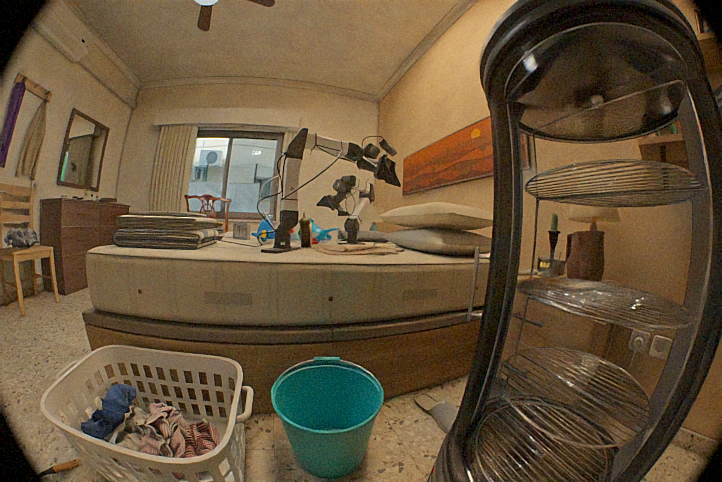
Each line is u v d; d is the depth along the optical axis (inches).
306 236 37.12
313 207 111.80
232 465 11.08
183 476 9.86
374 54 79.31
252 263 23.74
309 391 23.10
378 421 25.61
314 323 26.73
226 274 22.45
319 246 35.32
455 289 33.71
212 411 21.57
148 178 78.91
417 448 20.53
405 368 31.20
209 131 90.93
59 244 29.19
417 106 79.54
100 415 7.45
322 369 24.05
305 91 104.07
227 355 22.33
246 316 23.49
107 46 30.42
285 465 16.50
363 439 16.16
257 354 23.68
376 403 19.73
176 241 23.05
